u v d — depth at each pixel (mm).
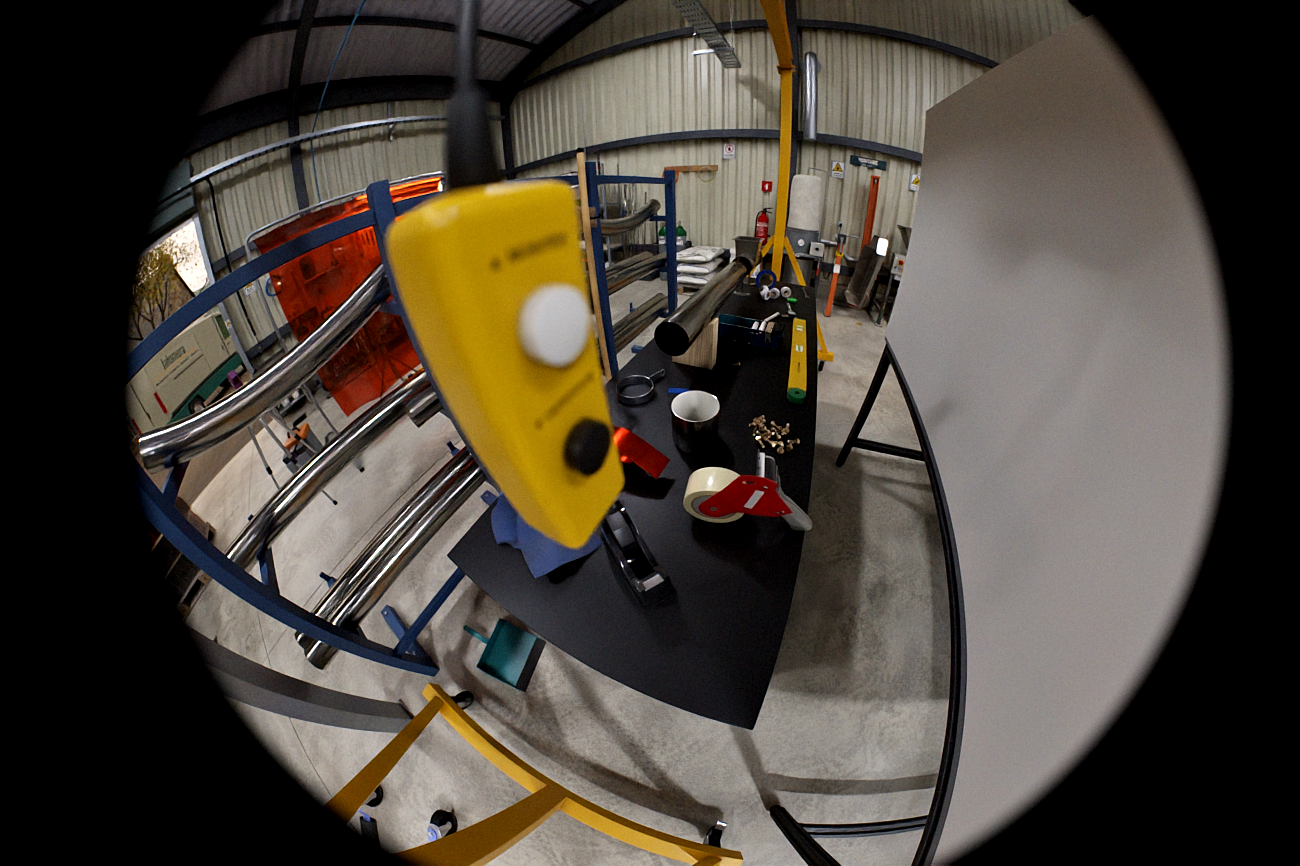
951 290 572
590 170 1025
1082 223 132
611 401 823
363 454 1511
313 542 826
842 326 3133
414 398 682
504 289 63
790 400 804
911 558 1020
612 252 4971
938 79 1574
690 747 520
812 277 3948
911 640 709
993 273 386
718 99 2923
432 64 1926
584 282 92
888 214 2965
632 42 2566
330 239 319
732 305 1415
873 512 1272
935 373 634
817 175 3092
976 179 392
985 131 302
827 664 727
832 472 1517
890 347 1034
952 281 566
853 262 3452
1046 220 208
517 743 454
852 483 1440
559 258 77
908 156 2350
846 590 971
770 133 2917
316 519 958
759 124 2967
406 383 750
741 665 307
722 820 263
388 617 680
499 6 1526
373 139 1982
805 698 632
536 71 3211
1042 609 122
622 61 2884
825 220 3393
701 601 397
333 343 456
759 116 2898
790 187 3245
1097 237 111
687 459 651
